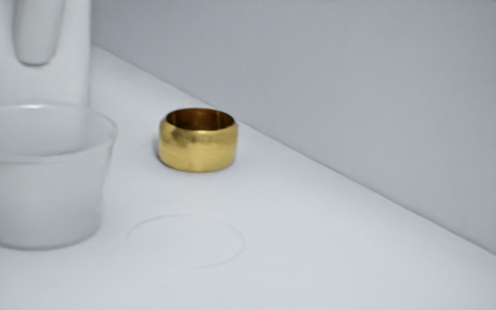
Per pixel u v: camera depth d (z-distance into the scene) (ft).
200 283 1.449
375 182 1.778
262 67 1.955
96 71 2.281
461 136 1.589
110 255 1.506
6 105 1.712
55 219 1.601
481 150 1.563
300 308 1.405
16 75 1.691
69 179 1.742
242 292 1.434
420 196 1.696
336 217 1.676
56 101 1.751
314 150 1.892
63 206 1.645
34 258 1.483
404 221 1.680
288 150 1.930
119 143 1.905
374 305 1.426
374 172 1.773
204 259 1.514
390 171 1.739
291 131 1.933
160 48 2.235
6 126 1.733
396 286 1.480
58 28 1.641
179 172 1.801
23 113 1.733
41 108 1.744
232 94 2.059
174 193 1.719
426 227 1.665
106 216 1.623
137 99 2.132
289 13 1.848
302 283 1.468
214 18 2.041
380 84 1.704
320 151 1.878
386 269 1.525
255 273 1.486
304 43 1.836
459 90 1.568
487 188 1.574
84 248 1.521
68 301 1.382
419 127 1.657
